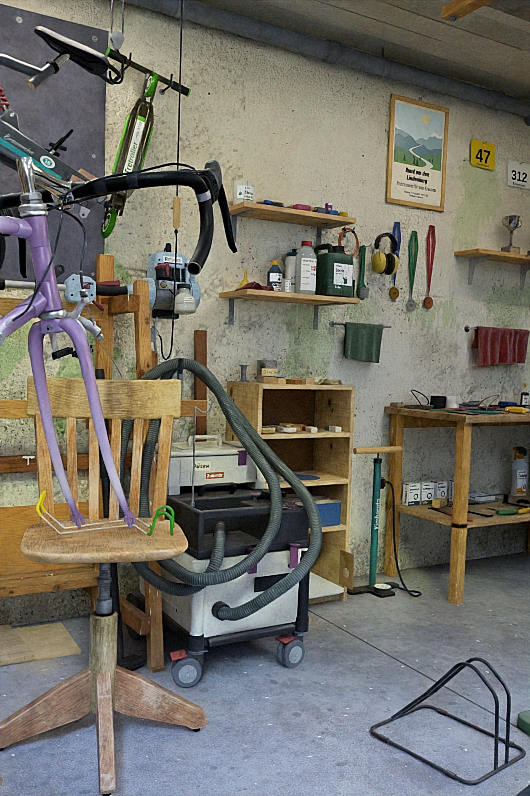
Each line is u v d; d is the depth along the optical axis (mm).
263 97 3169
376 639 2784
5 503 2751
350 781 1836
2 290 2695
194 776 1835
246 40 3107
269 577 2439
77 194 1259
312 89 3287
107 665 1951
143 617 2427
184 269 2799
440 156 3663
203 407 2888
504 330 3880
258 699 2262
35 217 1170
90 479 2124
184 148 3009
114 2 2825
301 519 2484
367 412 3564
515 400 4067
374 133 3472
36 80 2208
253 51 3129
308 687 2356
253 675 2432
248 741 2012
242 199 3015
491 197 3872
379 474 3346
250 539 2471
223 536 2336
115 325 2915
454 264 3776
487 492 4009
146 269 2962
